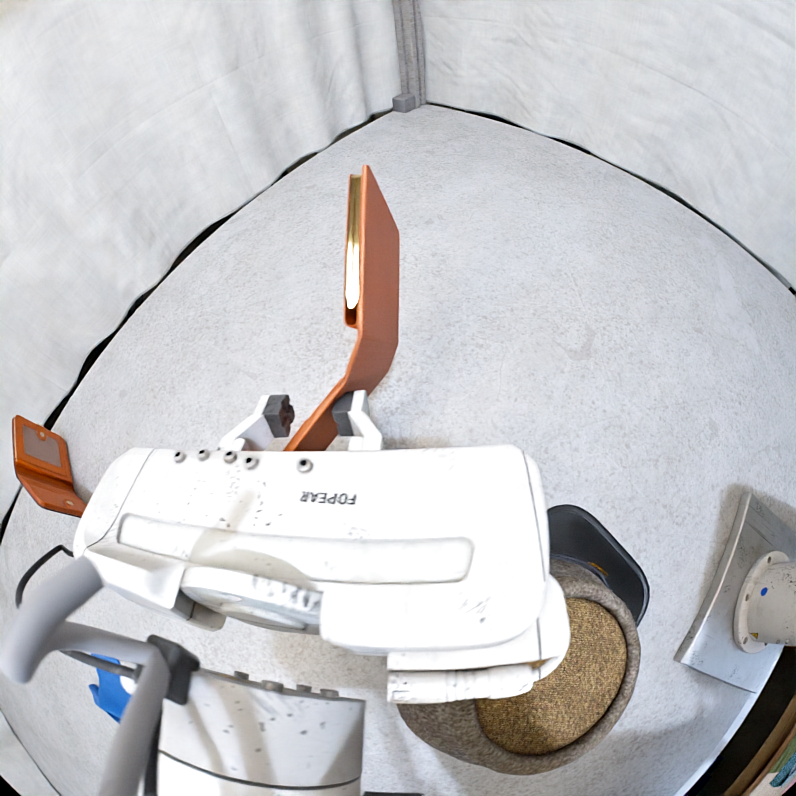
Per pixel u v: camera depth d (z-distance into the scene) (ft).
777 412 0.946
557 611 0.295
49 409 1.231
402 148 1.787
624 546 0.868
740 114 0.782
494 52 1.510
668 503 0.898
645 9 0.651
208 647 0.821
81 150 0.762
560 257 1.337
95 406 1.236
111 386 1.270
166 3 0.536
